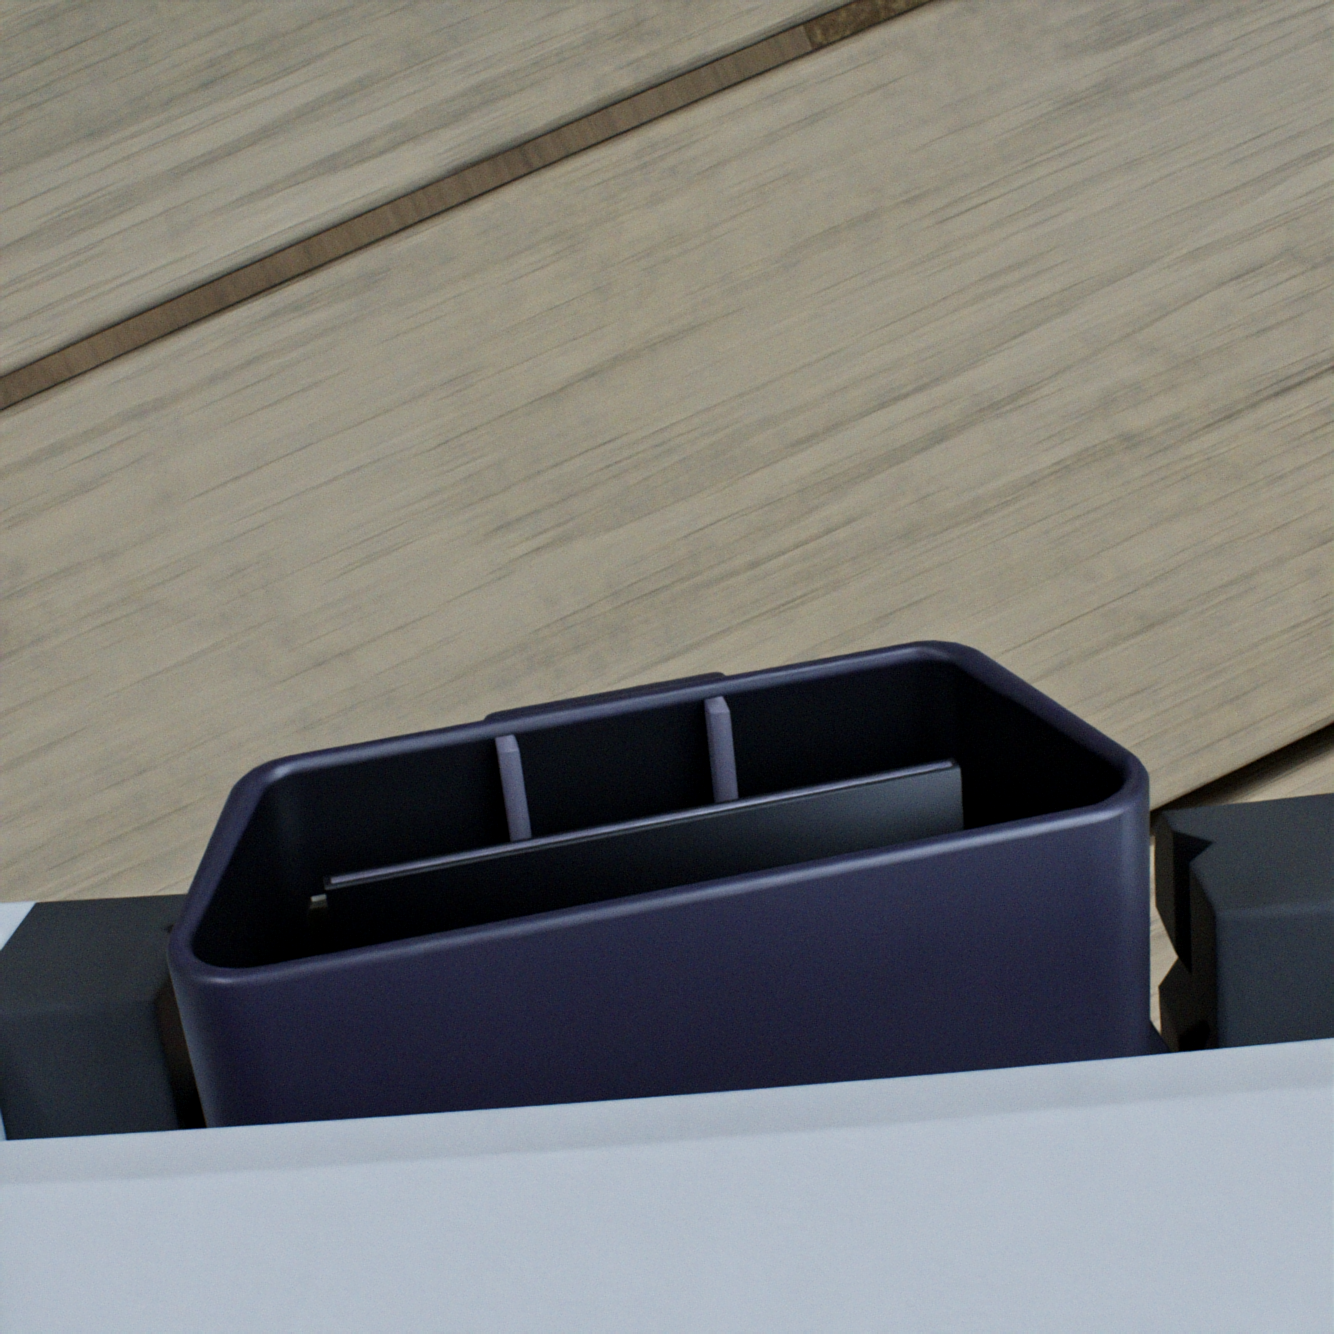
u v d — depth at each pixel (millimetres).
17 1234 69
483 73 333
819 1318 61
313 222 333
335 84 330
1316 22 349
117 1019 110
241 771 343
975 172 345
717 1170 69
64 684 337
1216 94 348
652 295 341
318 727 343
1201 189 350
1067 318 350
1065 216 348
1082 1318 60
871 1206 66
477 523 342
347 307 335
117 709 339
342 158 332
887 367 347
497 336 338
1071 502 355
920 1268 63
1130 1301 60
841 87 340
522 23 332
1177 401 355
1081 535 356
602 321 340
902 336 347
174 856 343
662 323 342
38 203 327
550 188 336
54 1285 66
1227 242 352
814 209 342
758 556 349
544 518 343
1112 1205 65
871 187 343
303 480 337
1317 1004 109
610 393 342
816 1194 67
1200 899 112
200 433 334
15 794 338
